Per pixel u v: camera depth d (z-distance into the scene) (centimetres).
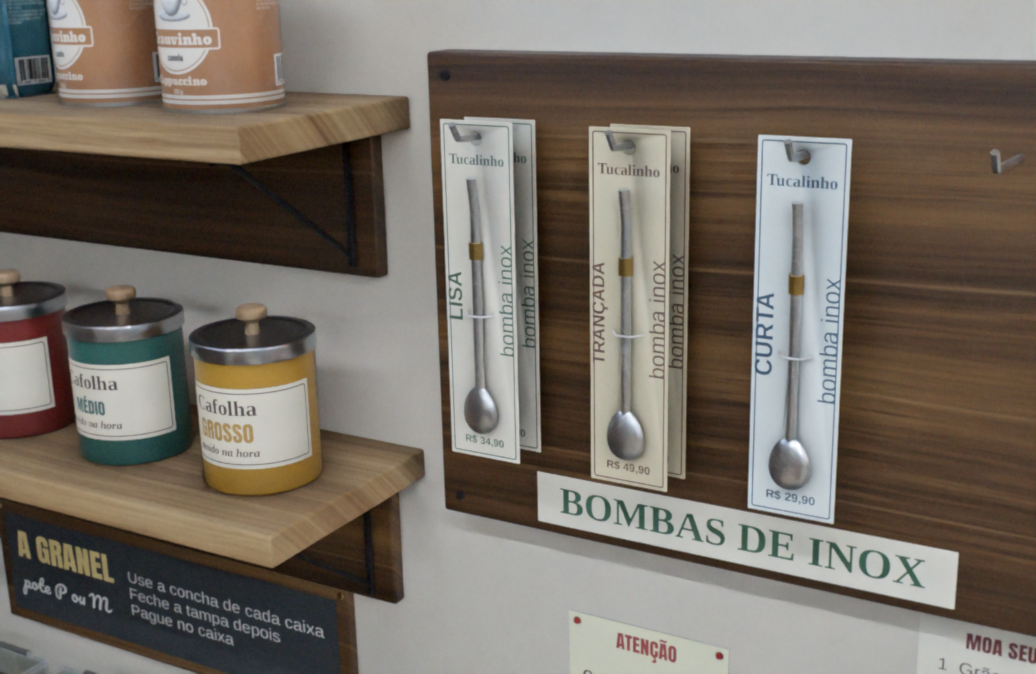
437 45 109.8
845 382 95.9
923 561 96.3
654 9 99.6
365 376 122.6
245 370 108.1
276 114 101.3
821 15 93.5
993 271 88.7
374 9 112.0
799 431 92.3
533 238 103.1
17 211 138.3
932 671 101.6
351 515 112.4
